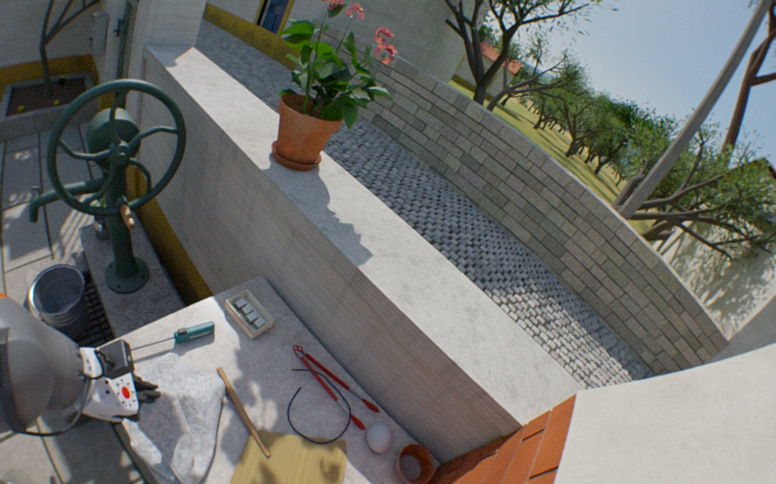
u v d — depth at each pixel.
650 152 5.602
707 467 0.200
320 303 0.844
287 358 0.793
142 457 0.448
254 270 1.006
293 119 0.738
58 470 0.719
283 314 0.884
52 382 0.205
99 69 2.087
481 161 4.255
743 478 0.152
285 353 0.801
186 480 0.459
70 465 0.769
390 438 0.692
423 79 4.318
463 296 0.777
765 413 0.188
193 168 1.092
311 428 0.687
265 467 0.567
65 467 0.749
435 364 0.643
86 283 1.249
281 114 0.749
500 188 4.230
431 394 0.710
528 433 0.515
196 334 0.694
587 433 0.379
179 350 0.665
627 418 0.357
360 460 0.676
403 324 0.660
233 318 0.798
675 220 4.231
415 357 0.703
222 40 5.883
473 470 0.567
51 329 0.252
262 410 0.665
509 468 0.461
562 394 0.671
